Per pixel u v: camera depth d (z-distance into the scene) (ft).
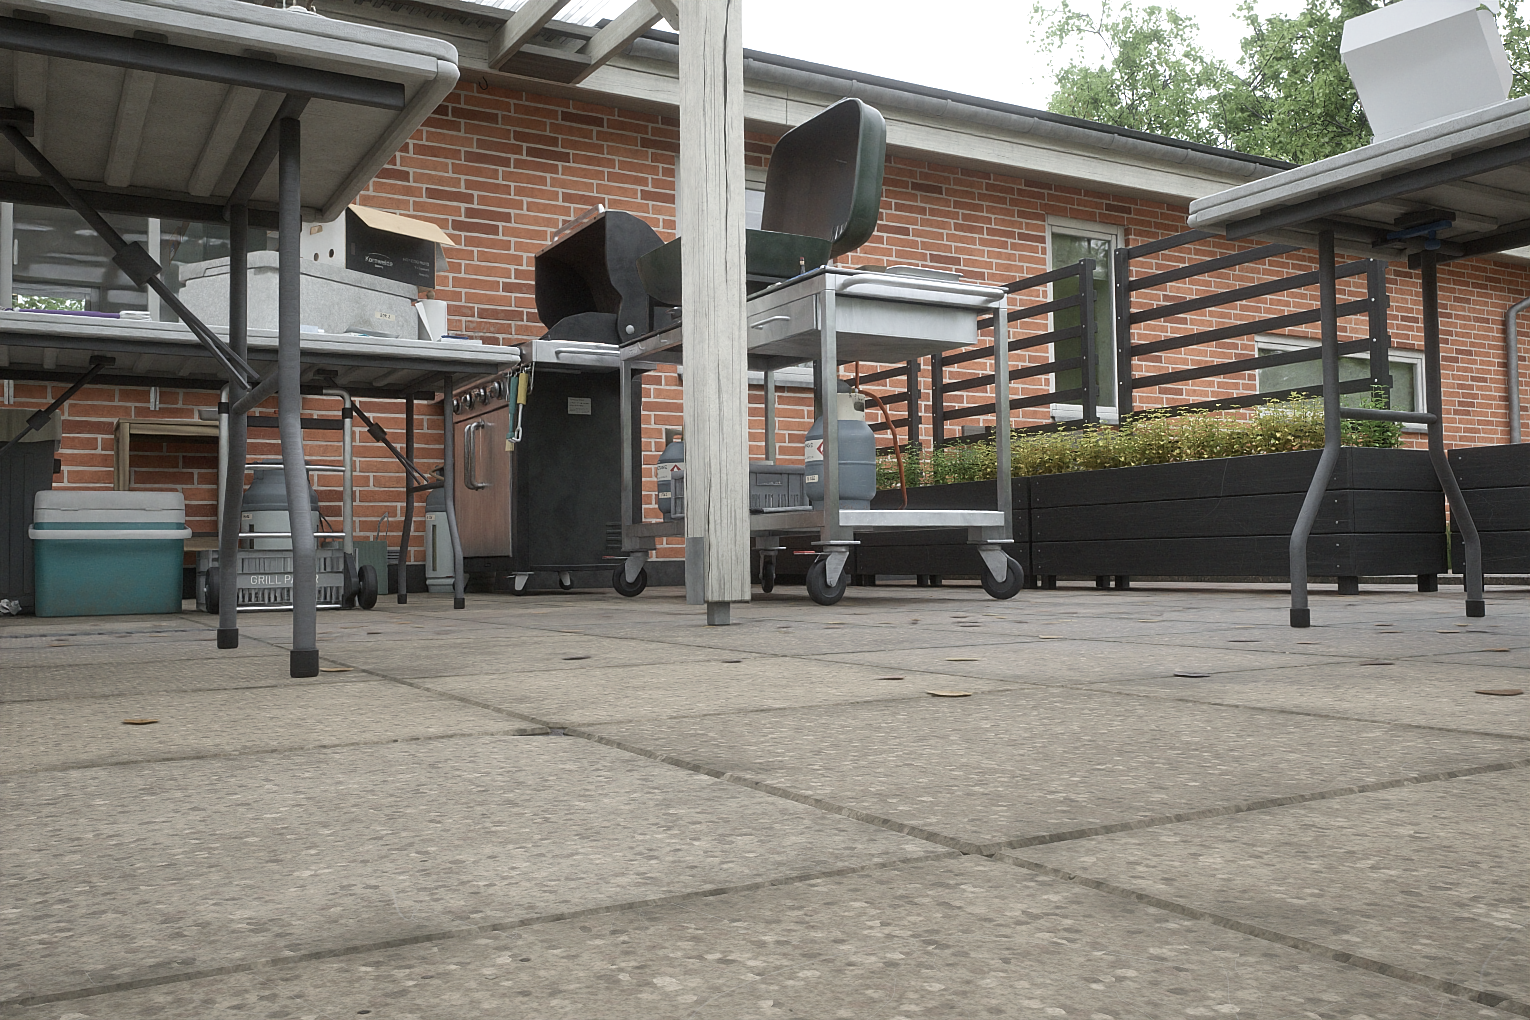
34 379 12.101
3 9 4.497
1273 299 29.074
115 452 17.122
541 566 16.237
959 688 4.027
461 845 1.894
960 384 19.088
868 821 2.057
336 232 12.867
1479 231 7.705
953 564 16.951
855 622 8.277
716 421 8.118
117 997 1.236
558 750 2.839
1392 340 31.161
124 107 5.299
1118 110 83.481
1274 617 8.084
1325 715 3.229
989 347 18.523
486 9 17.843
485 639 7.095
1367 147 6.452
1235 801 2.129
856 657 5.349
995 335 12.298
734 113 8.288
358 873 1.732
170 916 1.532
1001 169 24.344
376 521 18.959
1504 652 5.090
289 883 1.683
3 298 16.995
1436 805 2.077
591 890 1.623
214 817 2.135
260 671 5.082
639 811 2.132
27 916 1.541
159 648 6.663
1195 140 84.503
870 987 1.232
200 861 1.817
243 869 1.765
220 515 11.592
